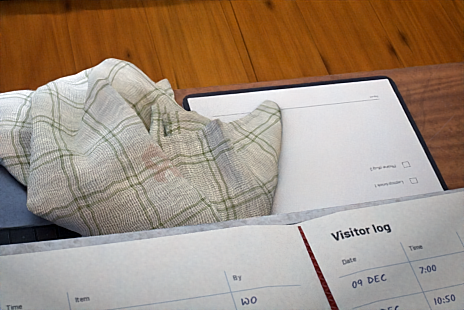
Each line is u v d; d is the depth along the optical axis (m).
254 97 1.021
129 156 0.865
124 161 0.862
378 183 0.943
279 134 0.969
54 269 0.457
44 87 0.957
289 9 2.343
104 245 0.470
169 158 0.890
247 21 2.296
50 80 2.089
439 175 0.958
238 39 2.244
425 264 0.477
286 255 0.479
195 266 0.466
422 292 0.463
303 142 0.977
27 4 2.273
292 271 0.472
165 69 2.147
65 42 2.185
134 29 2.239
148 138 0.876
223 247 0.476
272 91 1.030
